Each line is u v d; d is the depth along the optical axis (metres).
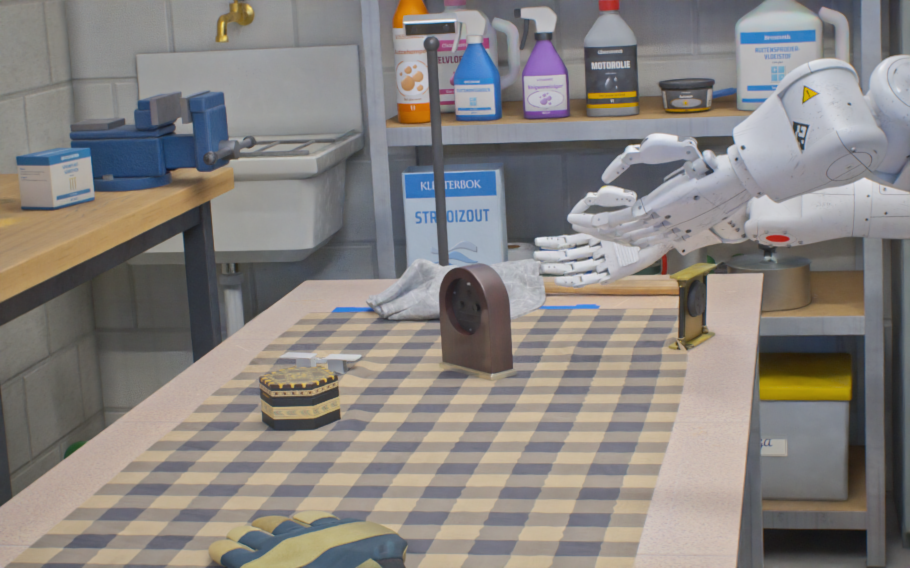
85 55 4.049
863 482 3.619
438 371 2.371
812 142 1.515
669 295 2.778
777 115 1.545
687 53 3.790
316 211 3.652
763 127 1.550
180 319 4.134
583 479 1.871
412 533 1.731
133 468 2.002
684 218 1.602
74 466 2.026
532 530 1.721
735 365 2.319
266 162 3.578
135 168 2.915
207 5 3.970
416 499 1.836
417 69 3.482
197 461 2.015
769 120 1.549
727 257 3.862
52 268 2.368
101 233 2.538
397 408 2.196
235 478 1.943
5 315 2.326
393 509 1.808
